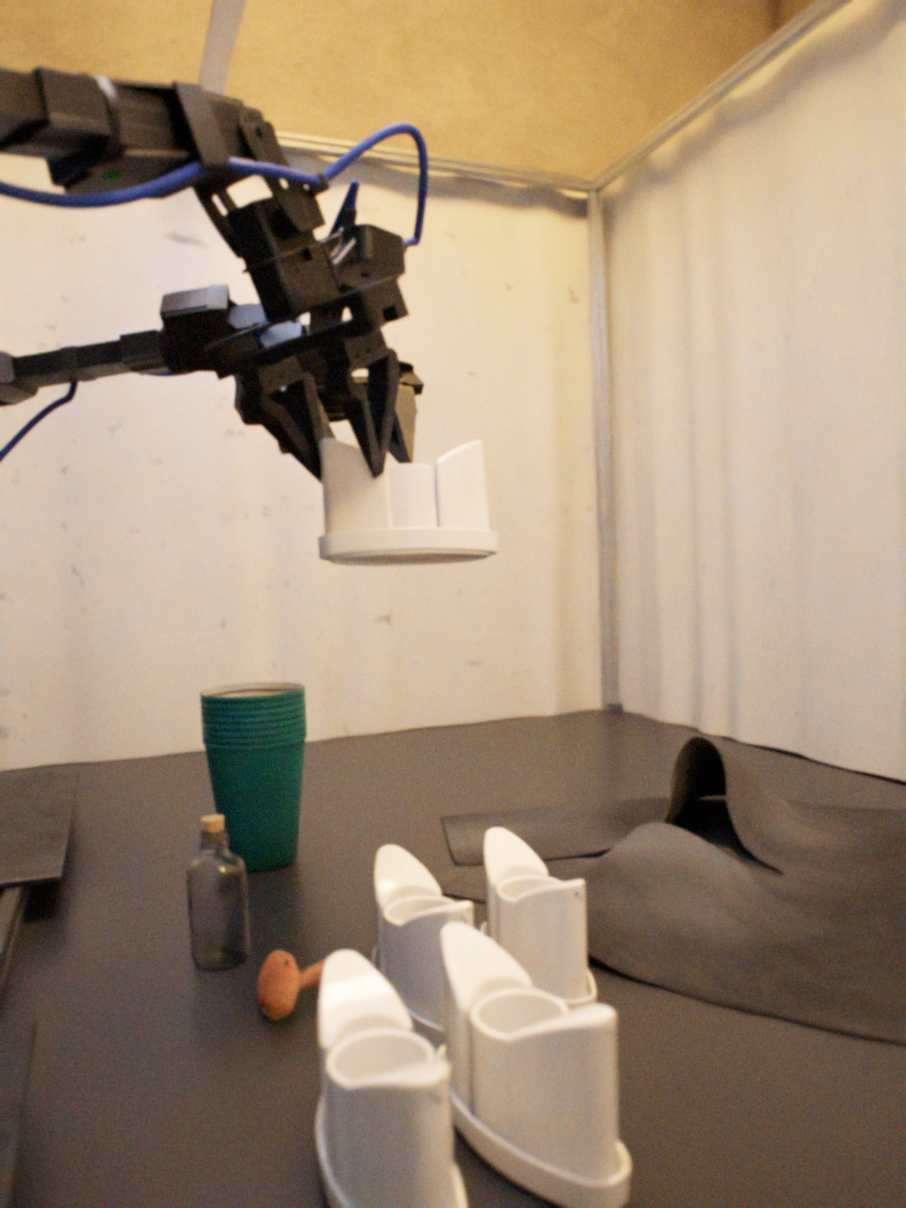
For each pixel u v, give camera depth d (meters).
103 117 0.405
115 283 1.223
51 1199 0.354
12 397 0.766
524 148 1.696
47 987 0.548
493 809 0.933
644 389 1.409
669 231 1.332
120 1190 0.360
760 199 1.143
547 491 1.483
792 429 1.117
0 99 0.363
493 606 1.460
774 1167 0.361
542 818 0.884
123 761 1.229
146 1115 0.413
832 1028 0.467
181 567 1.274
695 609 1.327
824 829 0.810
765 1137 0.382
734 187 1.180
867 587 1.015
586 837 0.804
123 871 0.768
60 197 0.409
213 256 1.274
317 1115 0.386
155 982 0.554
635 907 0.602
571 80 1.732
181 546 1.273
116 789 1.067
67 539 1.218
